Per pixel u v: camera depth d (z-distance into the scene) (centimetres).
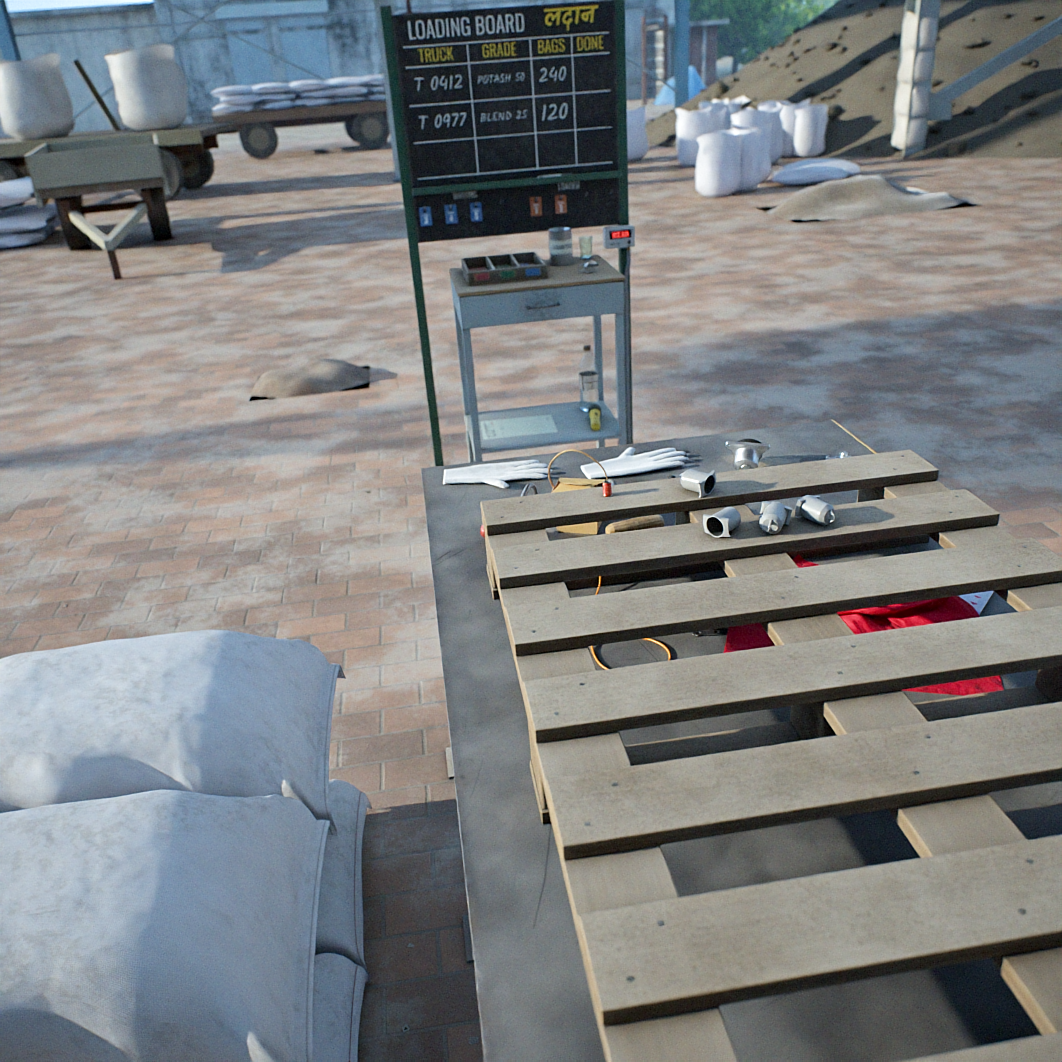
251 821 159.7
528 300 341.3
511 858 111.5
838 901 85.1
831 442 218.0
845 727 109.4
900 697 113.6
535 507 163.3
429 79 352.5
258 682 192.5
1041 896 84.1
